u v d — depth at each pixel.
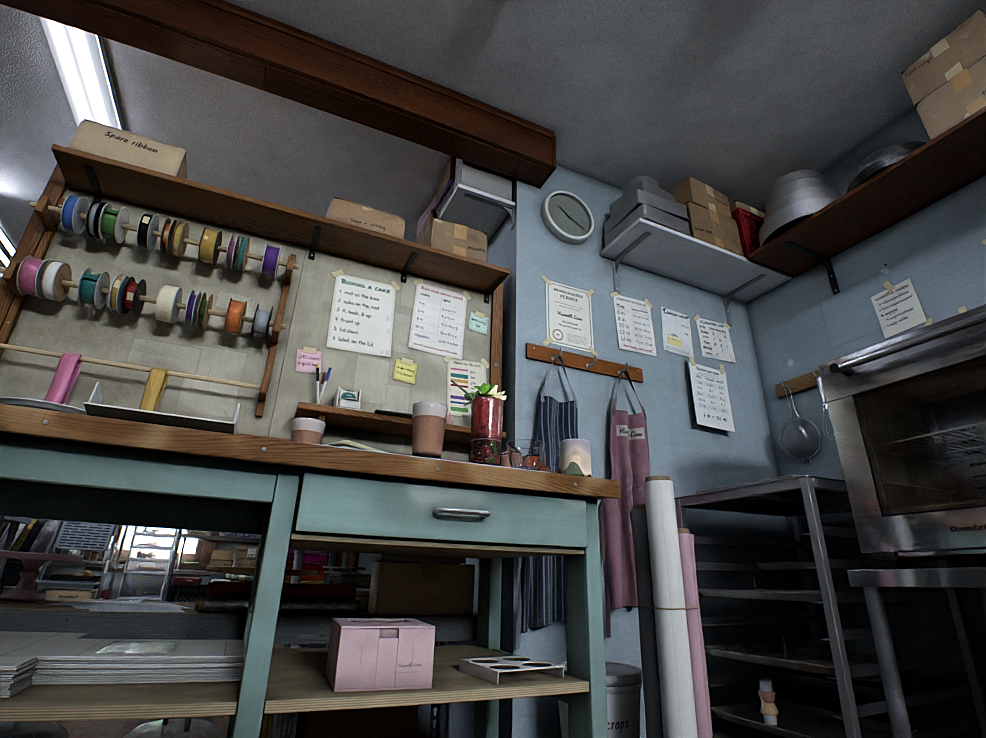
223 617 1.276
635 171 2.325
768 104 1.964
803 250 2.115
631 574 1.670
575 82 1.909
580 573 1.084
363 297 1.731
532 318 1.929
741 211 2.309
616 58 1.812
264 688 0.763
